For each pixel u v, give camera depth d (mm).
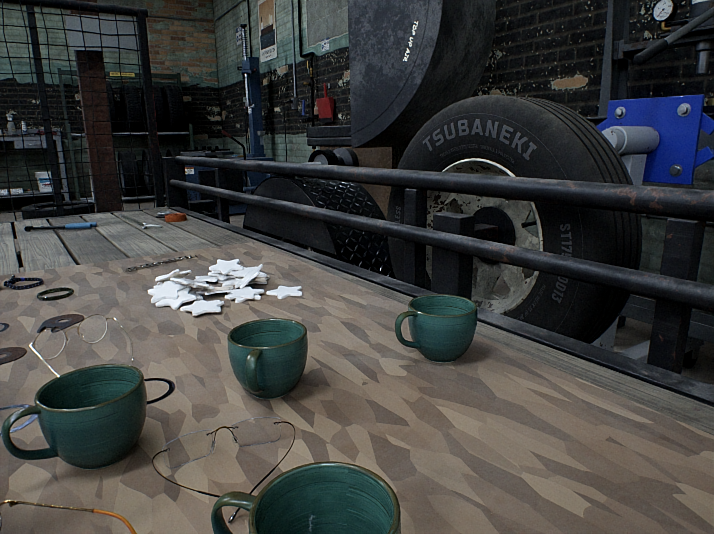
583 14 2319
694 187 2015
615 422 565
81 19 2229
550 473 481
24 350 781
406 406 608
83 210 4840
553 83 2510
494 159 1008
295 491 370
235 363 604
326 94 4470
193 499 453
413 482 473
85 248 1603
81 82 2365
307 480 372
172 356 758
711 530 405
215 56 7177
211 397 635
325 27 4391
